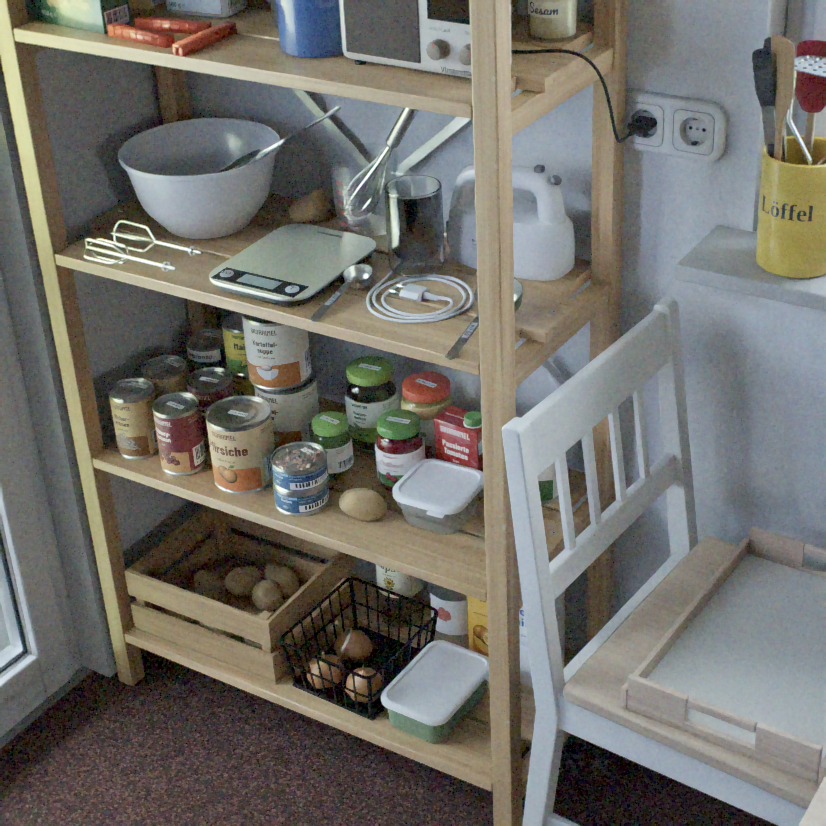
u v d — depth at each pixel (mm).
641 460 2131
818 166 1841
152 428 2446
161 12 2145
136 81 2428
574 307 2060
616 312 2187
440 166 2279
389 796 2458
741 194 2034
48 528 2599
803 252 1899
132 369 2589
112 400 2417
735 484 2256
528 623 1974
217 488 2376
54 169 2246
